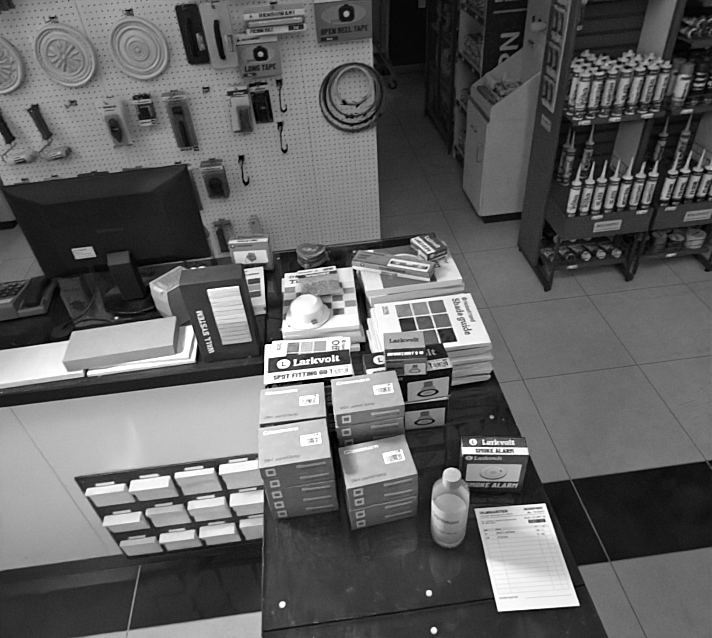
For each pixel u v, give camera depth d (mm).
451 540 1100
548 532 1133
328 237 3278
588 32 2953
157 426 1739
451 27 4361
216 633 2013
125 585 2172
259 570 2182
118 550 2151
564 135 3307
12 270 3991
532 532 1135
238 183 3008
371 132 2911
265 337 1674
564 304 3295
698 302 3227
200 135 2826
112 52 2513
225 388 1667
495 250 3778
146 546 2113
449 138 4901
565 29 2726
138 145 2824
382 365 1264
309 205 3135
